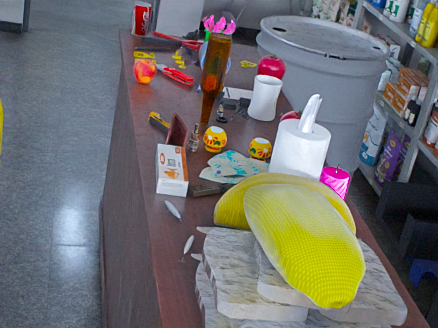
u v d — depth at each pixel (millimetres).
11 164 3875
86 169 3982
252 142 2152
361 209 4174
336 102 3622
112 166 3078
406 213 3908
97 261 3251
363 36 3990
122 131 2831
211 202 1902
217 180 2015
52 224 3444
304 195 1515
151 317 1752
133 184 2339
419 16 4002
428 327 1592
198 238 1736
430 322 2818
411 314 1624
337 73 3541
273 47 3641
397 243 3607
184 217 1810
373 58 3583
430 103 3772
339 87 3591
